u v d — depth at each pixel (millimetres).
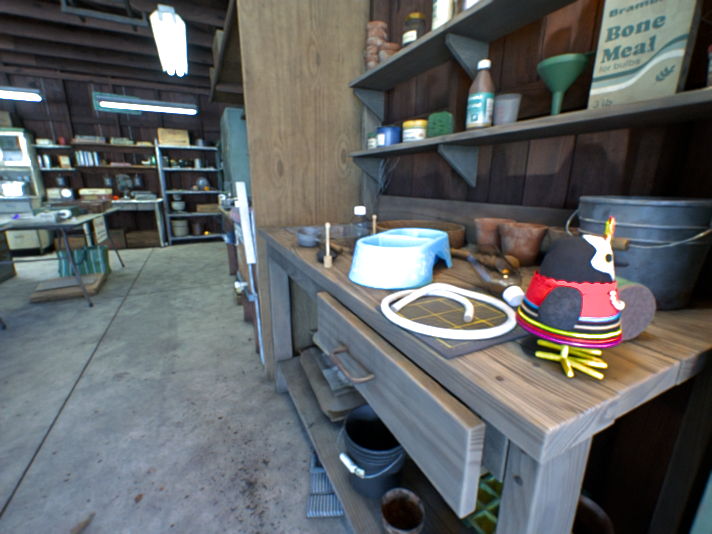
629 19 583
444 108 1253
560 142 919
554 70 694
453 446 354
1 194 4357
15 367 1888
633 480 846
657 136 659
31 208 4526
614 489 890
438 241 734
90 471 1215
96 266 3593
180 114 5563
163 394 1655
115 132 5234
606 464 904
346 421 967
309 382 1448
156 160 5361
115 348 2107
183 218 5944
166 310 2728
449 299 574
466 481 345
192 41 3694
